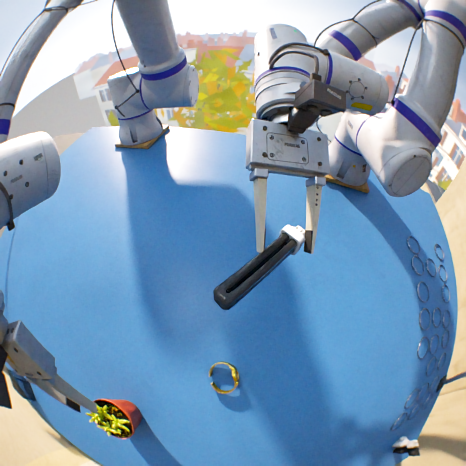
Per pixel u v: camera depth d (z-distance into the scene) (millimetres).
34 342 94
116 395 237
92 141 757
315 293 380
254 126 226
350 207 529
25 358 68
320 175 252
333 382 266
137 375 272
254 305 367
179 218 489
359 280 394
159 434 197
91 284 372
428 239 463
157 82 463
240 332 336
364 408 211
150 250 432
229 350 315
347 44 239
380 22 135
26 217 479
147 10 216
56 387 93
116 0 134
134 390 252
